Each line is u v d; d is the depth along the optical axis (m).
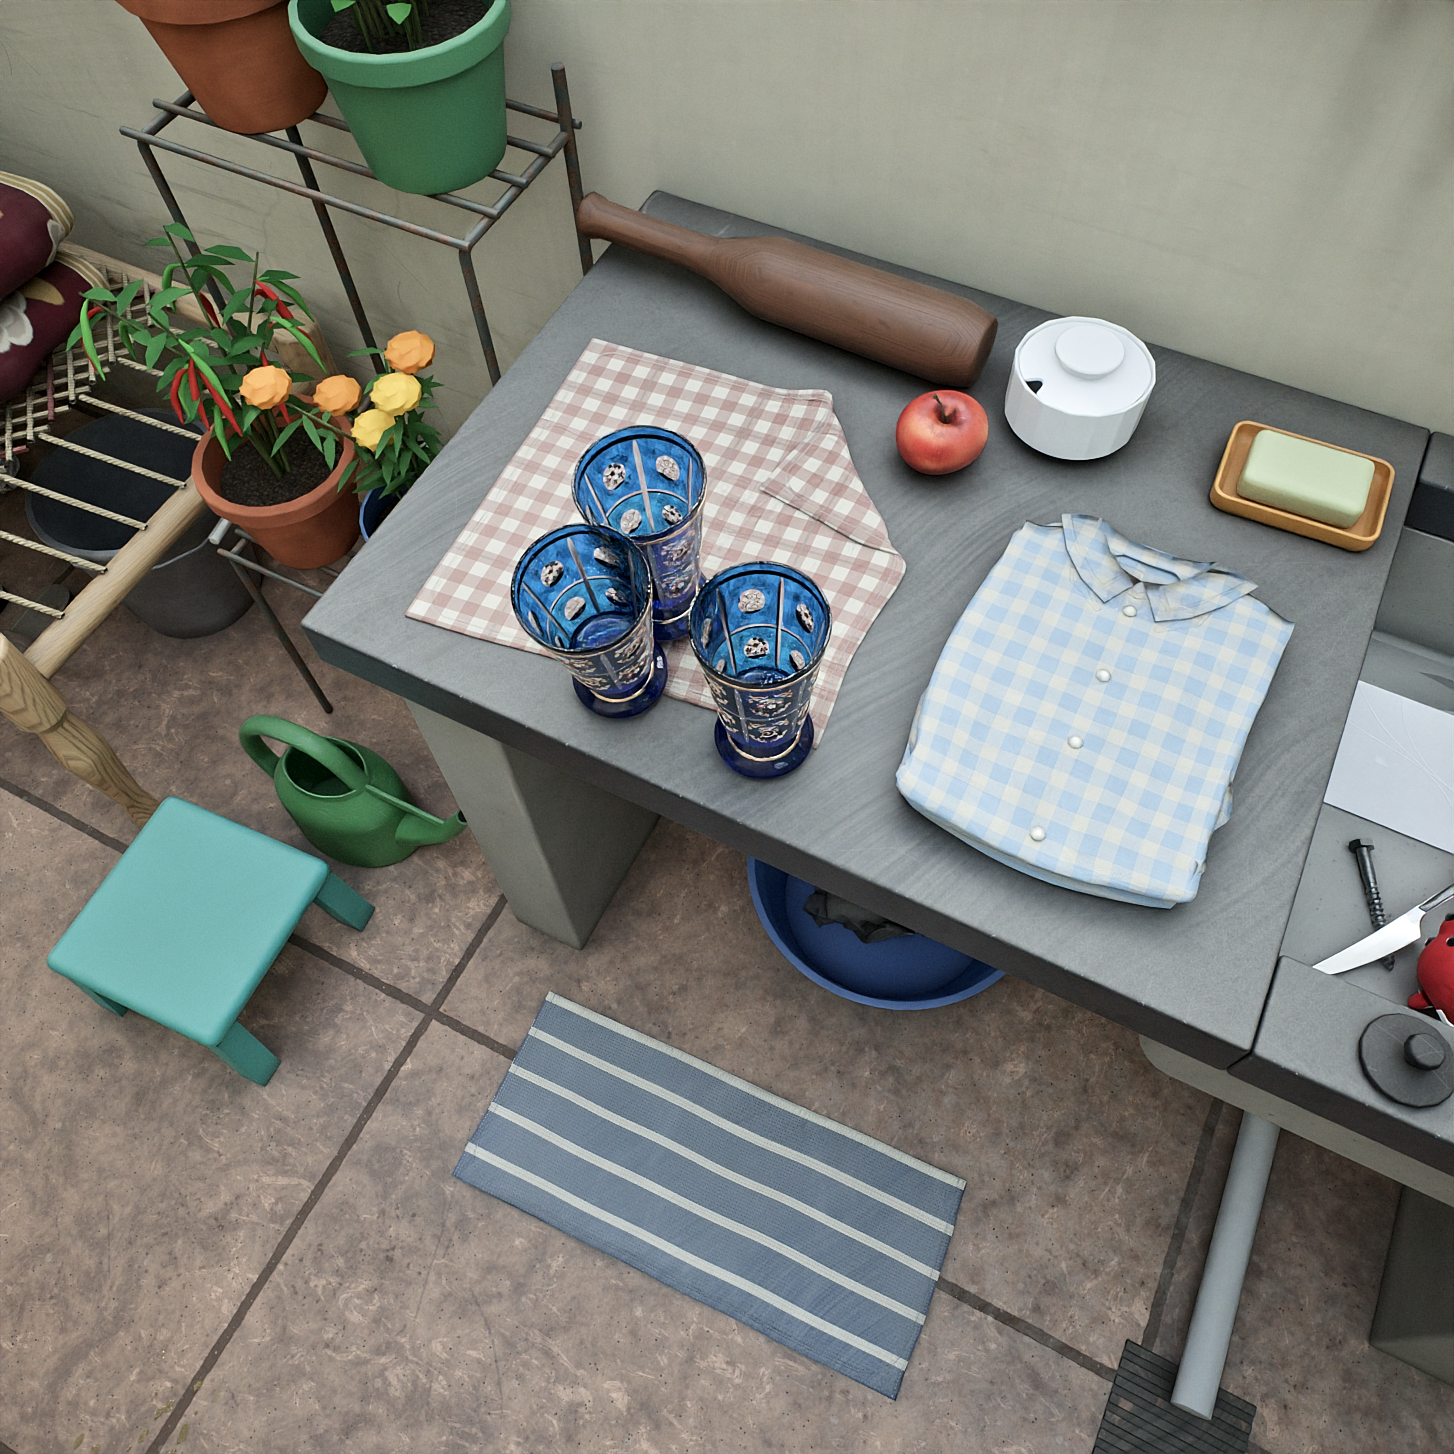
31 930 1.535
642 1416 1.247
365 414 1.061
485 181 1.194
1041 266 0.974
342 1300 1.309
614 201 1.135
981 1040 1.433
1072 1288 1.297
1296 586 0.854
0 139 1.545
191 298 1.513
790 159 1.004
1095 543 0.845
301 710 1.691
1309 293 0.886
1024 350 0.896
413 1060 1.439
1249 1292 1.290
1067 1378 1.254
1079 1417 1.236
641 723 0.811
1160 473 0.909
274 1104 1.417
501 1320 1.295
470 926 1.523
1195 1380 1.205
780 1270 1.308
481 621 0.854
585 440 0.939
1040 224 0.944
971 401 0.877
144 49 1.273
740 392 0.960
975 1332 1.278
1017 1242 1.321
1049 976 0.737
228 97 0.993
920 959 1.480
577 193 1.088
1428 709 0.904
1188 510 0.891
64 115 1.437
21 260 1.343
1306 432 0.926
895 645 0.837
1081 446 0.887
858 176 0.987
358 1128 1.401
